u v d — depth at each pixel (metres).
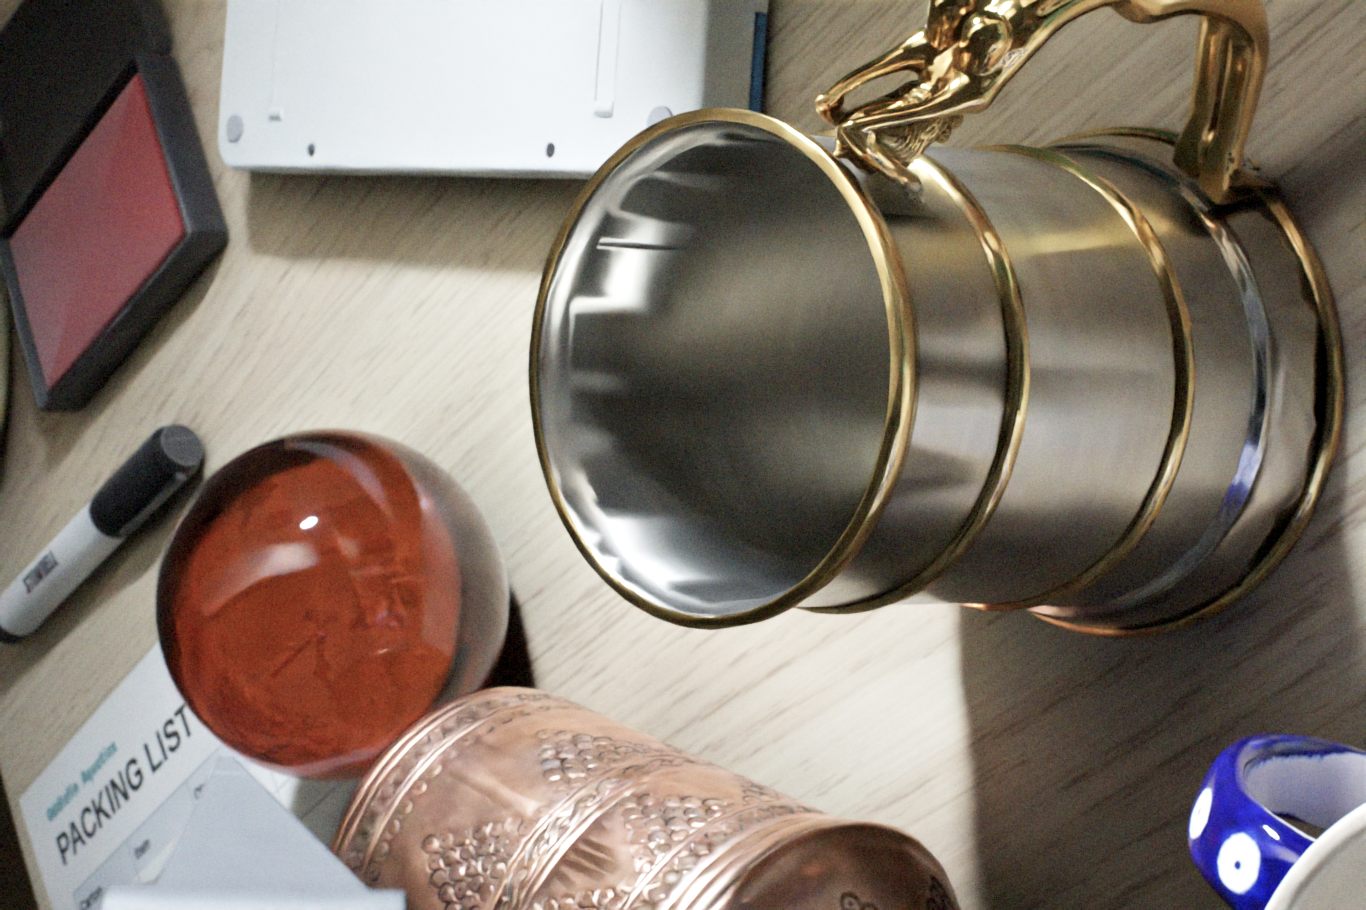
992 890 0.461
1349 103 0.400
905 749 0.479
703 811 0.439
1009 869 0.458
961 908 0.467
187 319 0.685
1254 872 0.318
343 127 0.585
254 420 0.658
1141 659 0.435
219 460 0.672
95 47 0.722
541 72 0.527
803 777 0.500
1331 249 0.403
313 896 0.137
